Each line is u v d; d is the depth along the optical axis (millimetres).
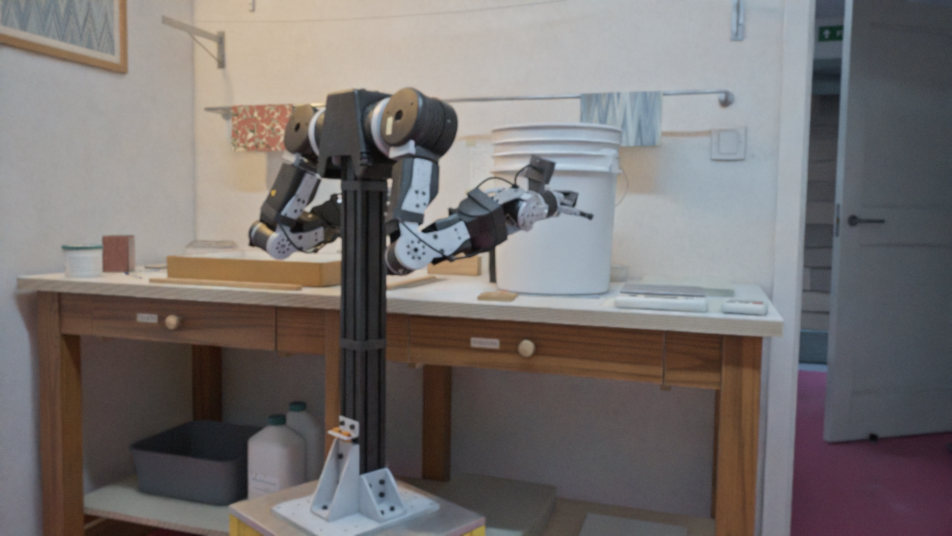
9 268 1824
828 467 3018
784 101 1874
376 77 2238
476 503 1827
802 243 1934
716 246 1960
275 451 1776
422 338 1518
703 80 1945
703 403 1995
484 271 2168
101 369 2114
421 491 1452
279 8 2328
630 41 1998
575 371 1421
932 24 3331
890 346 3407
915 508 2604
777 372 1918
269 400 2427
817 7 4583
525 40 2088
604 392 2078
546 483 2147
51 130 1925
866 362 3372
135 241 2222
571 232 1566
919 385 3475
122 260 1968
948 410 3524
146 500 1965
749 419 1323
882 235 3333
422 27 2182
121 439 2197
